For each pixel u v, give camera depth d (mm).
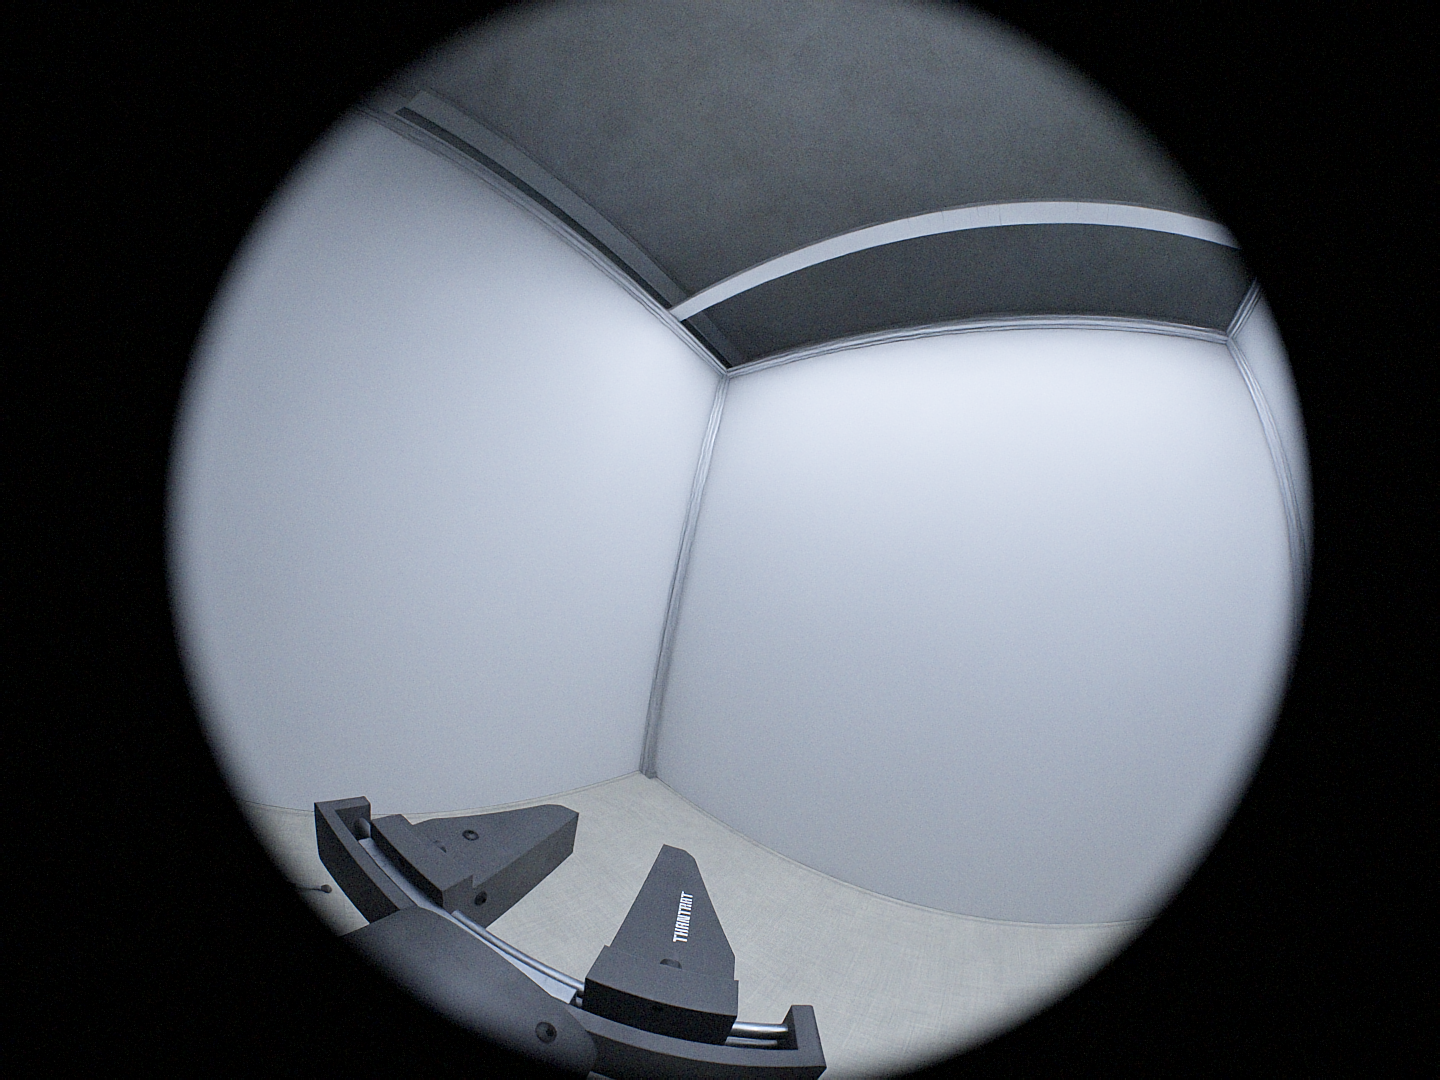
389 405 222
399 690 227
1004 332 375
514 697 364
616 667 524
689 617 609
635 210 800
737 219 829
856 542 461
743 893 262
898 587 406
